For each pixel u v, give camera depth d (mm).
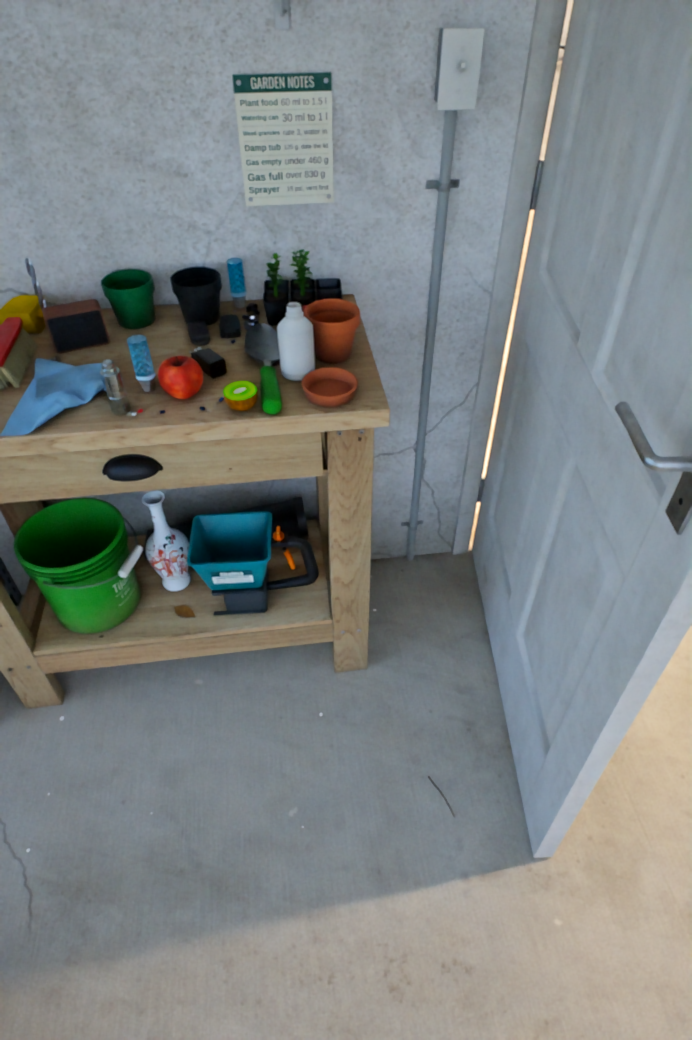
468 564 1983
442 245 1328
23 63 1049
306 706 1633
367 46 1097
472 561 1992
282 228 1282
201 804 1456
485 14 1088
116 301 1227
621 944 1264
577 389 1084
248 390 1054
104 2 1011
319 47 1088
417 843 1397
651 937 1272
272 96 1124
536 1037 1160
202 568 1424
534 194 1297
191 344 1232
